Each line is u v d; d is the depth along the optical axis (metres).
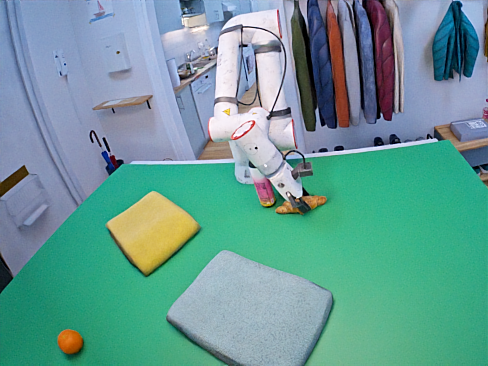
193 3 3.658
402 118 2.029
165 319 0.399
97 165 1.690
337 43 1.287
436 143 1.071
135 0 1.553
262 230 0.704
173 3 2.777
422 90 1.970
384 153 1.052
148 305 0.424
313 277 0.545
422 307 0.437
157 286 0.484
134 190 0.875
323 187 0.885
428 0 1.762
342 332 0.404
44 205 1.088
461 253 0.552
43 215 1.077
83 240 0.576
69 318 0.307
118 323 0.351
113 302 0.402
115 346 0.292
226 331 0.362
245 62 4.886
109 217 0.707
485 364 0.281
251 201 0.832
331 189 0.871
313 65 1.304
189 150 2.045
